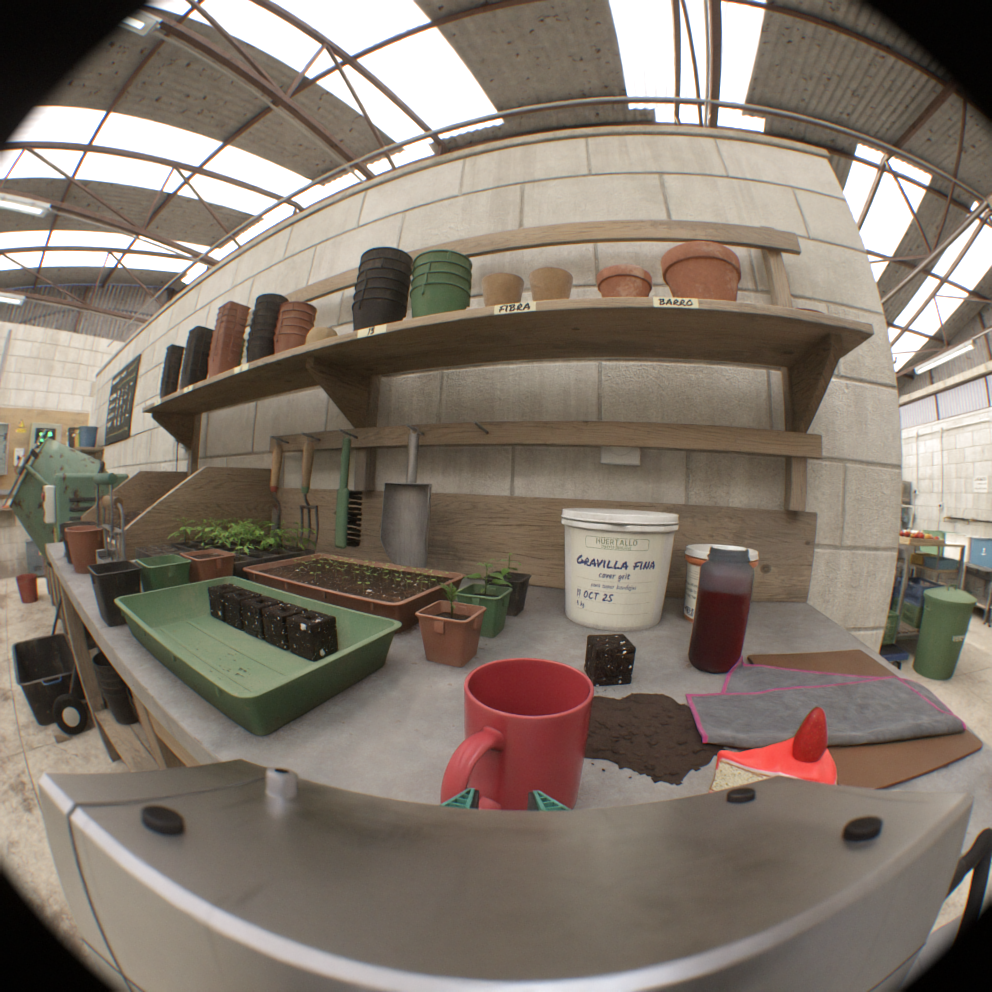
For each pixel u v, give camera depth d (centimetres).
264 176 217.0
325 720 30.3
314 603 49.1
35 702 60.7
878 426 63.0
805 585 68.7
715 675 41.4
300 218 115.5
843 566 67.8
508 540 89.8
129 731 74.5
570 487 88.2
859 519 66.1
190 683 28.4
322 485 111.4
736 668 41.2
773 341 54.2
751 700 33.4
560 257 85.9
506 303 62.5
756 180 66.4
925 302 222.6
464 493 96.4
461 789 16.5
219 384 89.3
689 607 62.7
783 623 57.3
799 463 65.2
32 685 61.6
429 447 99.3
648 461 82.4
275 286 119.7
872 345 61.5
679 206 74.8
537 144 85.2
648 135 74.4
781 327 48.3
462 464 96.3
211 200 219.6
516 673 26.8
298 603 50.0
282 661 39.8
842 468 67.7
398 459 102.2
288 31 65.5
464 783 16.6
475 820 5.5
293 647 42.1
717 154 68.6
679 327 57.1
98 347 276.2
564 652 50.9
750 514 72.7
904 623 188.1
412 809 5.7
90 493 88.9
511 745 19.2
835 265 62.3
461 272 71.0
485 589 57.5
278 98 84.4
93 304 252.9
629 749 28.0
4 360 134.3
